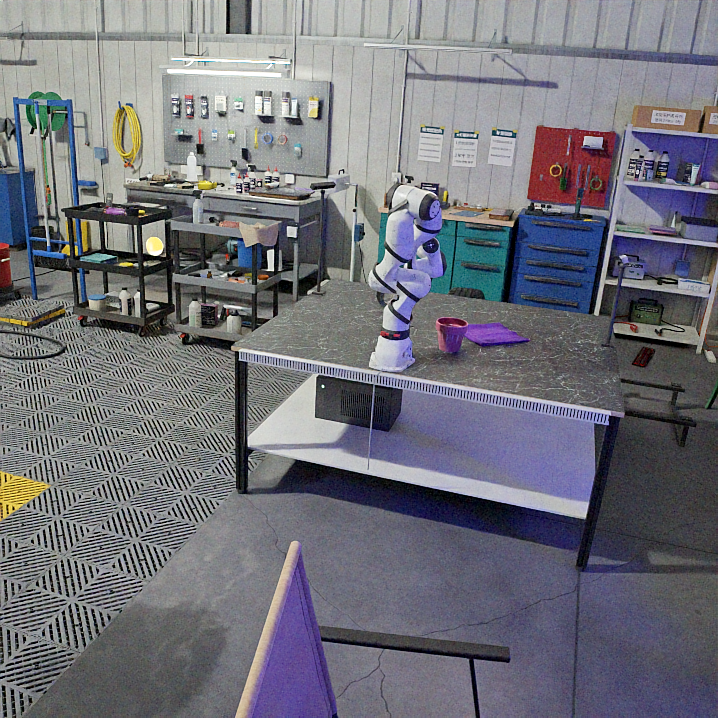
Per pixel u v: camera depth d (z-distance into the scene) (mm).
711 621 2516
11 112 7282
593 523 2682
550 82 5566
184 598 2495
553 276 5609
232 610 2452
